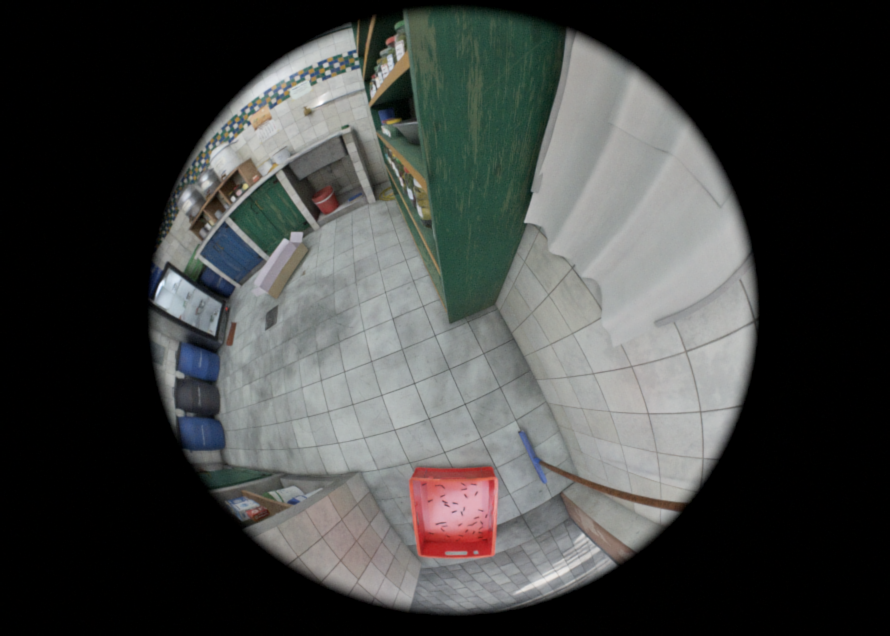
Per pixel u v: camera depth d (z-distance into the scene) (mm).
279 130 547
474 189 298
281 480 421
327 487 398
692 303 90
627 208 147
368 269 1145
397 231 1300
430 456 666
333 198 1345
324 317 1000
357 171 1167
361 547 211
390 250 1210
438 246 410
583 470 486
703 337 84
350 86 566
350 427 718
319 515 220
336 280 1124
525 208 395
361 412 757
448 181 264
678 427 106
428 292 1043
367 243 1264
